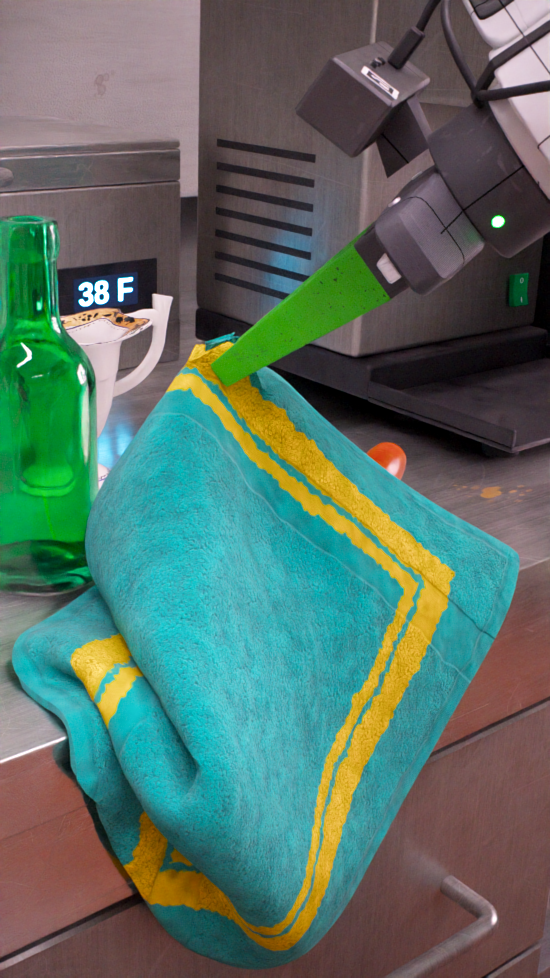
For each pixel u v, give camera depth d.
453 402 0.921
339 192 0.905
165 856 0.561
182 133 1.289
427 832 0.721
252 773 0.519
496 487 0.803
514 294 1.015
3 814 0.504
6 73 1.148
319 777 0.589
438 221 0.494
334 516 0.613
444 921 0.763
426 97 0.823
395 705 0.628
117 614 0.558
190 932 0.580
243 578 0.560
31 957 0.550
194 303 1.269
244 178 0.986
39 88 1.173
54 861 0.536
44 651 0.549
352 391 0.939
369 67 0.497
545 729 0.770
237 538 0.567
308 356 0.970
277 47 0.924
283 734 0.558
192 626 0.528
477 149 0.502
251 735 0.530
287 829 0.546
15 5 1.134
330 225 0.920
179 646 0.521
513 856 0.792
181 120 1.284
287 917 0.551
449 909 0.762
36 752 0.506
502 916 0.807
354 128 0.475
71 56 1.184
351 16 0.860
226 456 0.582
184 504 0.556
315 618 0.594
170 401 0.579
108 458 0.829
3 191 0.915
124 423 0.900
